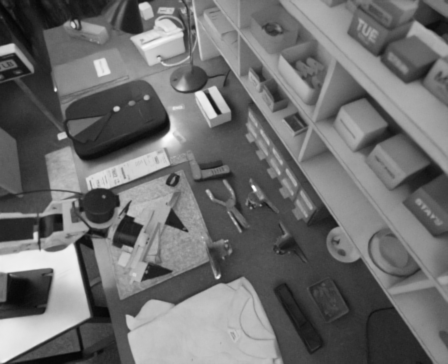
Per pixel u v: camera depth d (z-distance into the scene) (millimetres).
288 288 744
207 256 817
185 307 730
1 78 1441
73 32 1282
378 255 596
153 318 724
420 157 474
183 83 1130
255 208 890
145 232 640
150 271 620
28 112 2228
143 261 629
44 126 2158
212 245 812
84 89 1129
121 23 841
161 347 690
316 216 794
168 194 913
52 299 791
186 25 1267
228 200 876
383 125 508
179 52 1237
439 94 370
